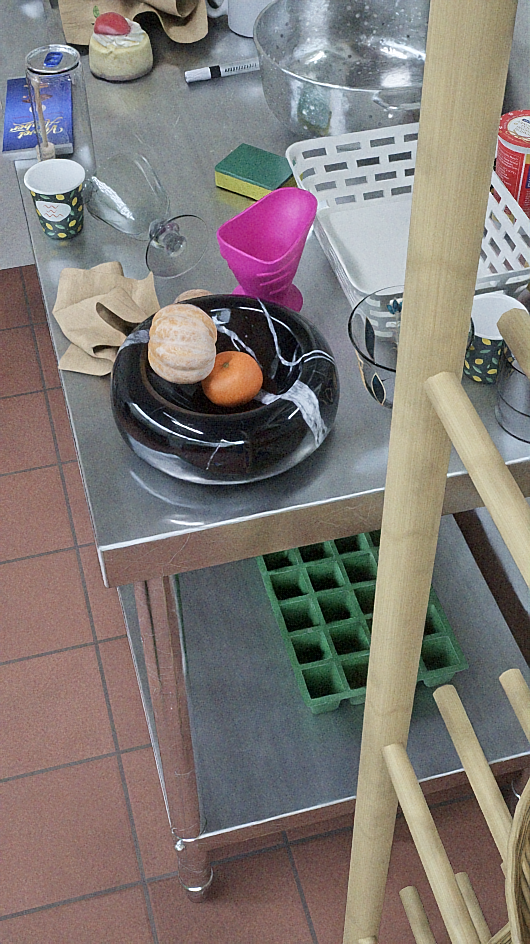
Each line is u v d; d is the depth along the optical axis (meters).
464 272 0.530
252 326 1.040
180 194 1.273
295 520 0.974
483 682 1.544
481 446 0.538
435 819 1.627
